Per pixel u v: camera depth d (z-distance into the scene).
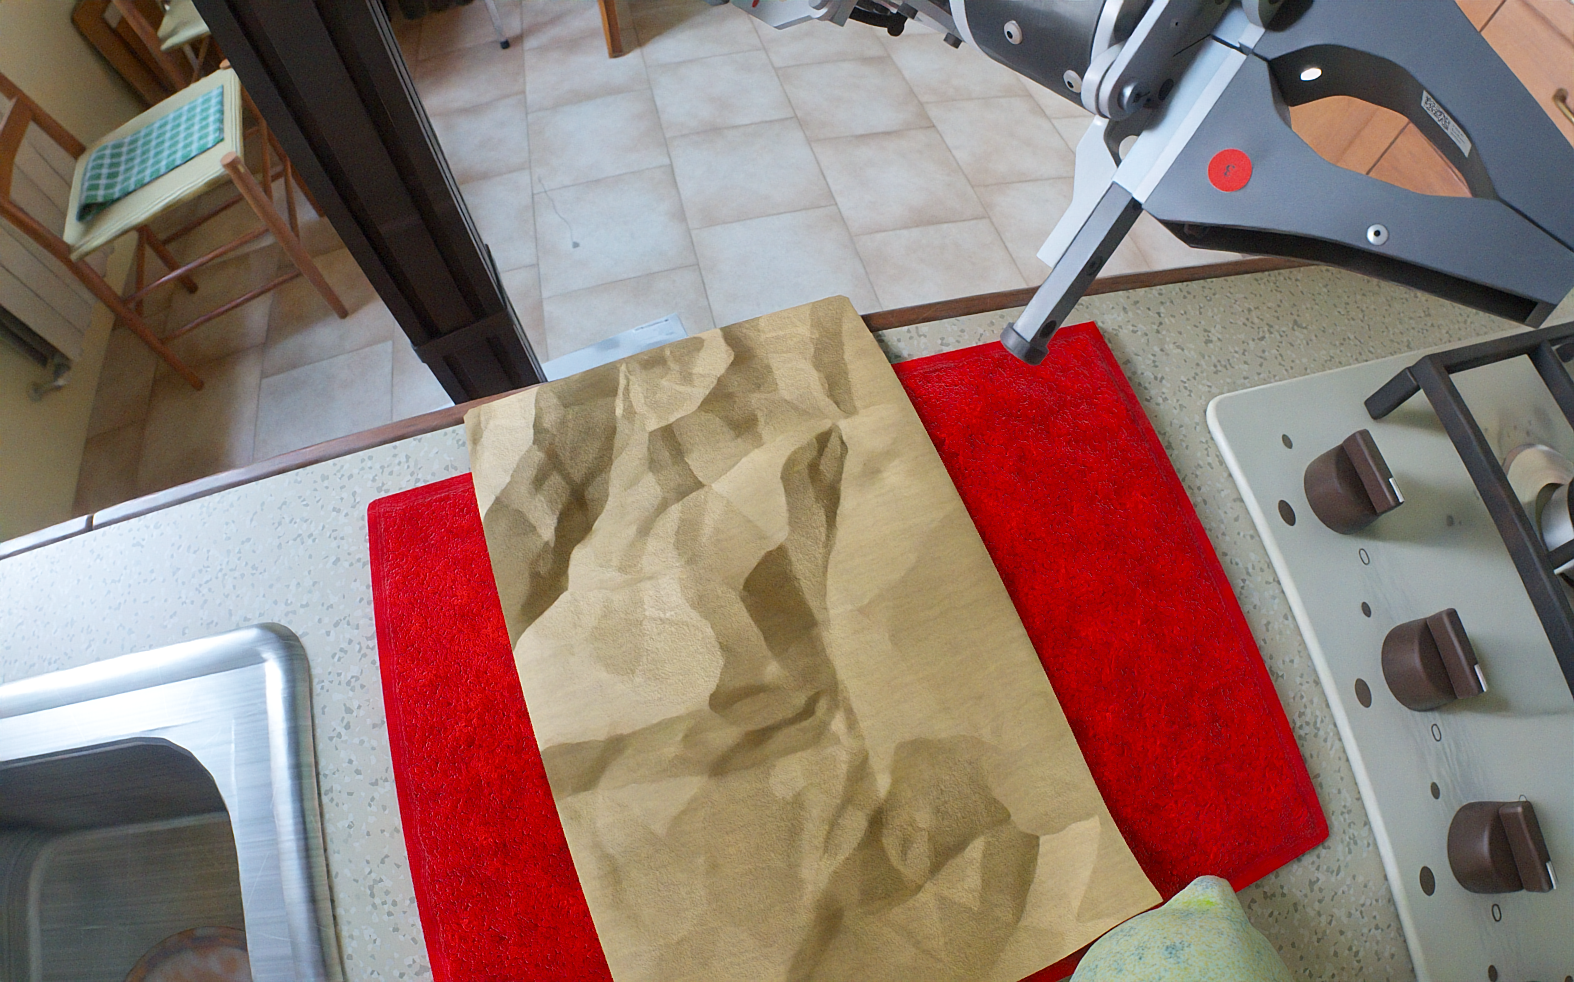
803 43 1.765
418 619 0.242
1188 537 0.257
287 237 1.146
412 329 0.384
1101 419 0.277
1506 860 0.182
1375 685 0.230
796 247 1.451
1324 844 0.213
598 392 0.280
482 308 0.409
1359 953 0.196
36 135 1.042
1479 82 0.086
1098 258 0.162
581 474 0.264
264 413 1.294
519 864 0.211
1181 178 0.132
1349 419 0.278
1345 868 0.209
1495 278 0.090
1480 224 0.090
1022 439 0.273
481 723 0.229
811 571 0.250
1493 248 0.089
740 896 0.208
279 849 0.209
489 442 0.269
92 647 0.236
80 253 0.922
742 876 0.210
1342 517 0.246
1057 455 0.270
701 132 1.602
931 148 1.589
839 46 1.762
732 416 0.274
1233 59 0.121
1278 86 0.122
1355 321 0.310
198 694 0.229
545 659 0.236
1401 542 0.254
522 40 1.793
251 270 1.453
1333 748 0.227
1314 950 0.198
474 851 0.212
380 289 0.348
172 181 0.962
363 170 0.284
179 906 0.330
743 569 0.250
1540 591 0.204
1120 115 0.139
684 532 0.255
